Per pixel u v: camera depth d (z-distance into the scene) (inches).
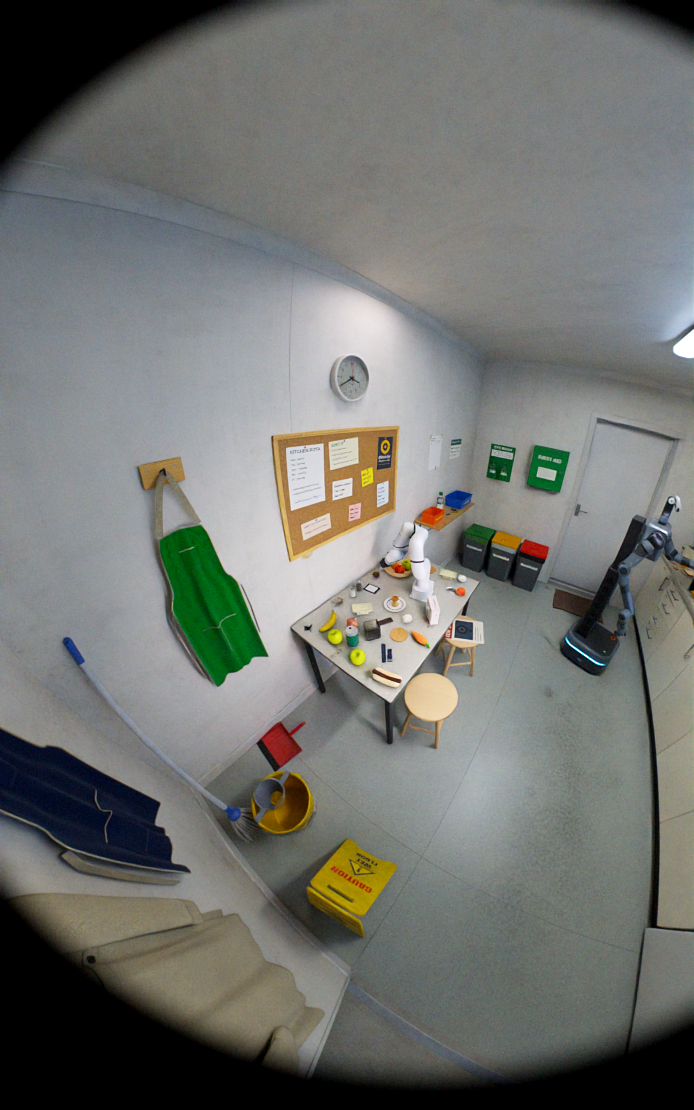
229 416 30.03
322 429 45.48
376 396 54.81
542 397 95.69
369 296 42.02
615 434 90.18
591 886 23.33
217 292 21.55
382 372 53.64
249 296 25.11
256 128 7.34
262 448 36.32
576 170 11.02
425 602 63.51
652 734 50.91
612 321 39.63
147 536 24.29
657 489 86.65
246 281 23.73
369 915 21.03
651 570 93.24
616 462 93.68
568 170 11.27
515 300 41.90
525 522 118.95
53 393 11.51
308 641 48.46
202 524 30.99
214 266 19.58
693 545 80.31
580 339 55.06
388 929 19.24
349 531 60.30
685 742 36.12
